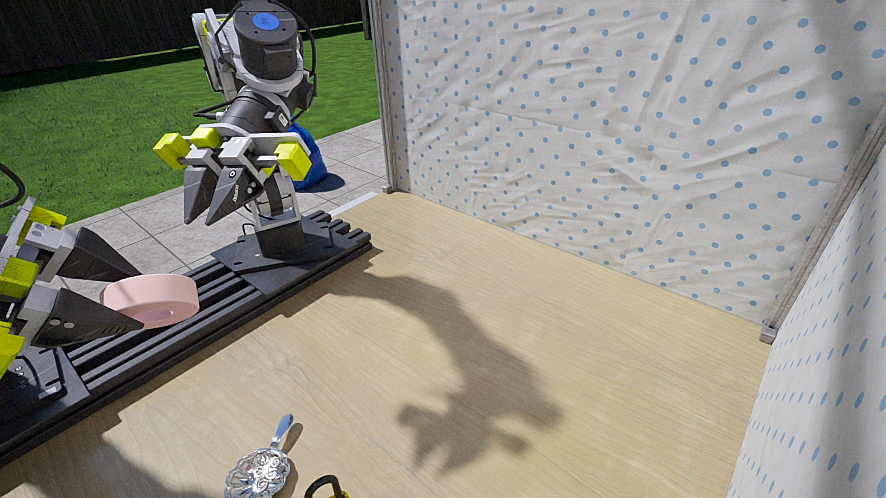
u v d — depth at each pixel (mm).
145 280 346
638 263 812
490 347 695
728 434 561
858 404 244
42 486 528
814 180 587
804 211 610
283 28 411
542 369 656
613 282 823
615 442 556
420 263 890
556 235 905
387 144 1094
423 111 991
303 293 820
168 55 7377
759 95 585
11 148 3775
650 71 656
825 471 248
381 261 899
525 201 918
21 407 557
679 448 547
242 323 748
